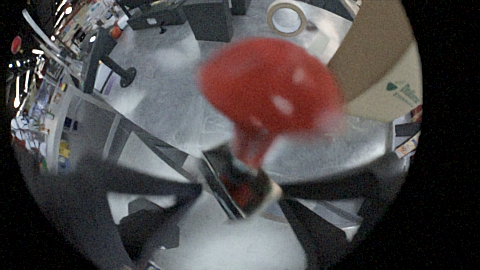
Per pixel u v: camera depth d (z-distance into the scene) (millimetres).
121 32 576
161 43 400
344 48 154
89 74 209
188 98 280
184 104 276
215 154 73
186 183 56
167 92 300
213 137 232
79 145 1429
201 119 253
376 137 115
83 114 1738
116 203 254
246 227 185
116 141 1265
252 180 57
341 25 276
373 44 67
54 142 389
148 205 241
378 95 81
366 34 79
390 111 74
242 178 54
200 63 315
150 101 302
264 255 119
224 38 313
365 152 120
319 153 168
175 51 360
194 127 248
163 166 297
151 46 410
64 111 533
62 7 1900
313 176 154
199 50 337
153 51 391
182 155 1050
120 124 1358
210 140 231
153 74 341
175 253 155
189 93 285
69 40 3603
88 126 1540
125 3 377
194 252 157
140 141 343
